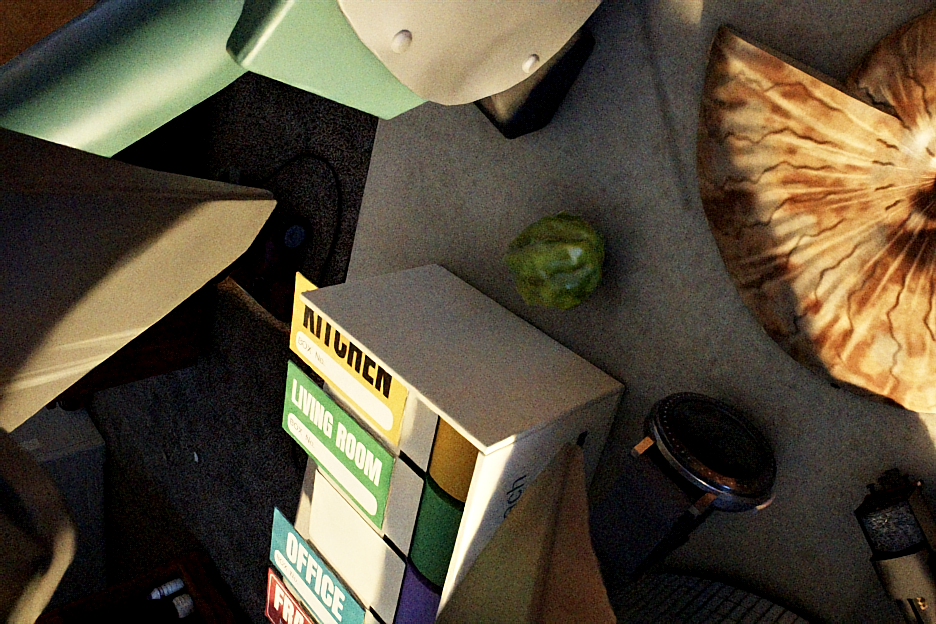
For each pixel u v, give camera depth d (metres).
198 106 2.132
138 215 0.098
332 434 0.366
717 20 0.247
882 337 0.213
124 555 3.815
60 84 0.184
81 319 0.104
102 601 2.592
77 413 3.702
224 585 2.813
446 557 0.322
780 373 0.257
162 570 2.725
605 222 0.298
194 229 0.112
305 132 1.758
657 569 0.316
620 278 0.298
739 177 0.238
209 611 2.636
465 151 0.347
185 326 2.276
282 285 1.868
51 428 3.592
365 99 0.229
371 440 0.341
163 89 0.194
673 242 0.277
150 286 0.113
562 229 0.281
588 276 0.279
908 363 0.210
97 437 3.604
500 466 0.263
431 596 0.335
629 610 0.276
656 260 0.284
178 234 0.109
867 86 0.207
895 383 0.217
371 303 0.323
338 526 0.385
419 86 0.234
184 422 2.747
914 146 0.199
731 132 0.238
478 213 0.349
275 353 2.108
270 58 0.196
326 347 0.353
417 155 0.372
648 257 0.286
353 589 0.388
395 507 0.341
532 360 0.306
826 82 0.211
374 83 0.226
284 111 1.811
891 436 0.233
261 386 2.224
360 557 0.375
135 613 2.764
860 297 0.215
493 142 0.333
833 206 0.215
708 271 0.269
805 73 0.213
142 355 2.229
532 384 0.290
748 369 0.266
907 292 0.204
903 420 0.229
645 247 0.286
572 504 0.100
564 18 0.251
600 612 0.081
